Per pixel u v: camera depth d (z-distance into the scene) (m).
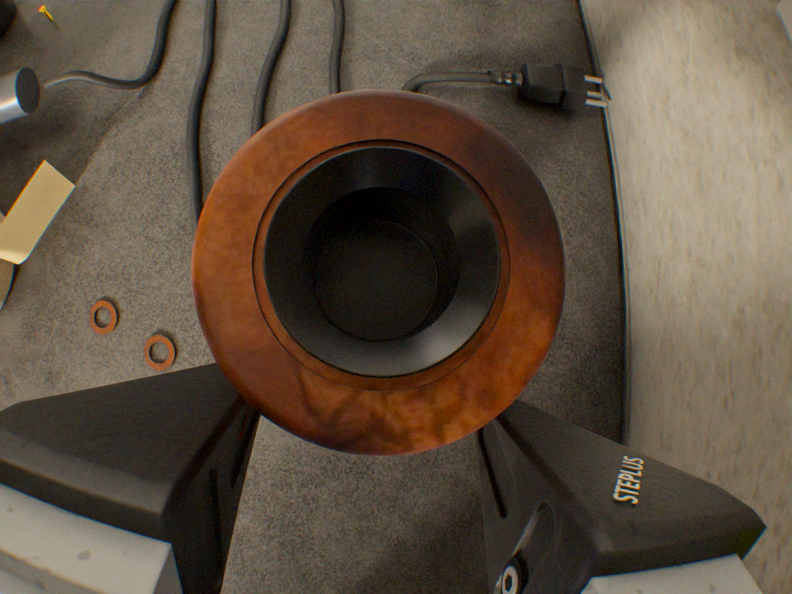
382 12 0.298
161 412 0.056
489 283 0.069
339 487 0.265
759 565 0.141
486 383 0.069
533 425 0.077
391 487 0.267
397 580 0.261
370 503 0.265
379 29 0.296
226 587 0.253
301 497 0.263
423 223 0.084
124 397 0.058
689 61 0.201
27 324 0.260
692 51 0.197
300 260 0.071
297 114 0.071
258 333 0.067
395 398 0.068
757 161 0.164
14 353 0.257
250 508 0.260
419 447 0.068
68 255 0.267
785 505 0.136
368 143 0.072
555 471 0.058
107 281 0.267
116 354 0.263
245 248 0.068
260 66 0.288
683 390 0.224
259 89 0.279
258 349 0.067
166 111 0.281
